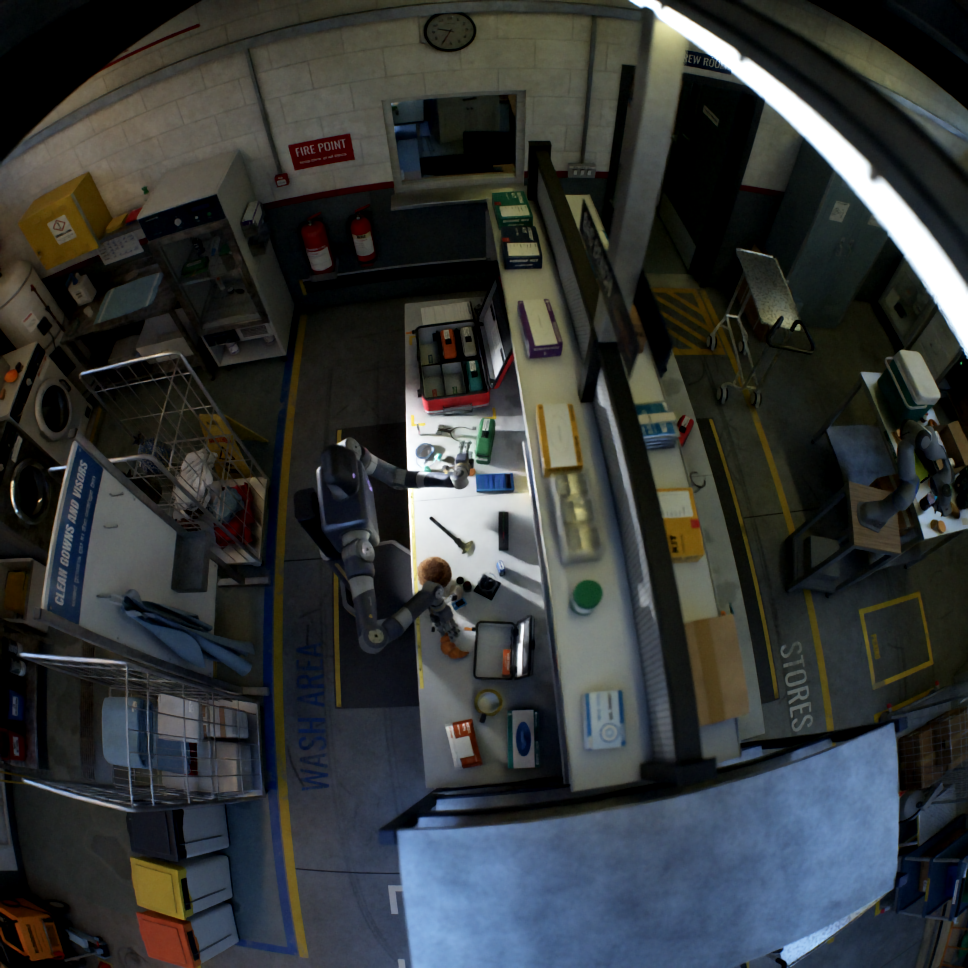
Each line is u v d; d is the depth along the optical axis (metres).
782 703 2.908
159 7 0.897
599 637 1.578
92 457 1.828
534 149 2.191
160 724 2.223
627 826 1.105
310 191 3.304
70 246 2.856
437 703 2.197
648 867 1.052
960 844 1.744
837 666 2.969
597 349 1.668
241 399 4.013
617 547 1.696
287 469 3.727
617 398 1.563
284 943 2.340
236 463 3.524
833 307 3.949
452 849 1.101
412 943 0.985
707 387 3.924
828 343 4.143
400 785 2.833
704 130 3.417
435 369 2.834
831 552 3.060
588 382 1.823
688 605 1.605
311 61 2.367
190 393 4.074
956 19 0.275
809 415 3.806
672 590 1.315
